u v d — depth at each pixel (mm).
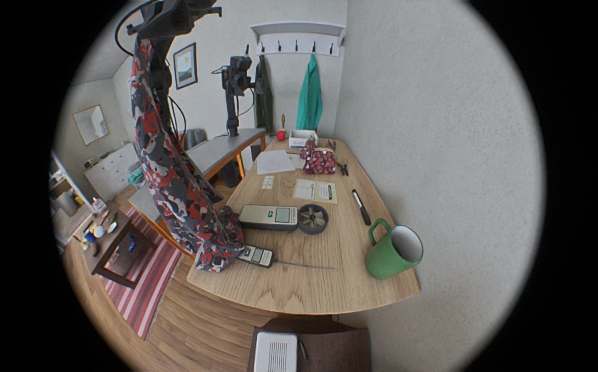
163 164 95
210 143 666
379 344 150
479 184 75
